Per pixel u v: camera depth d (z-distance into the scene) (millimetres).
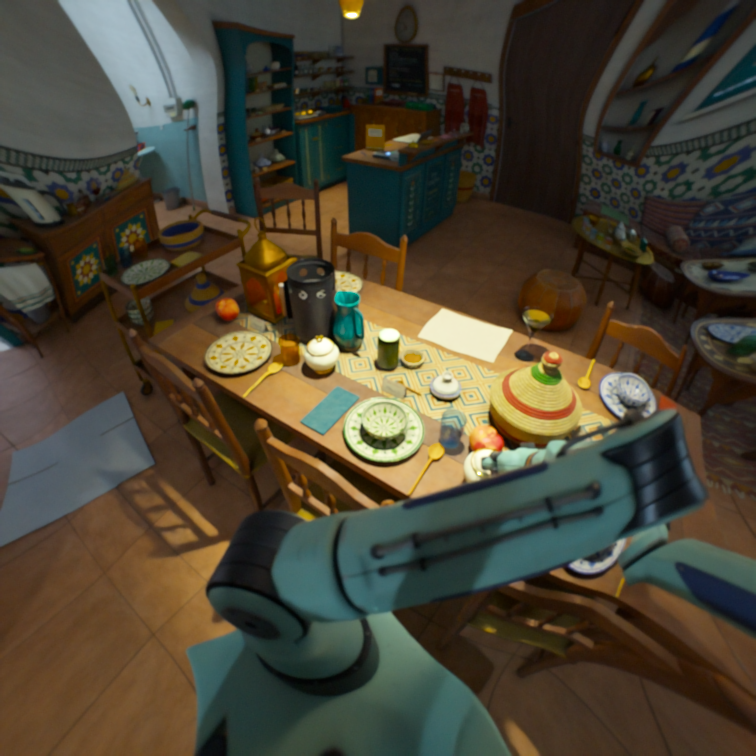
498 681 1198
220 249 1892
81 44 2547
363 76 4529
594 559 868
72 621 1341
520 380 1104
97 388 2359
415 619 1455
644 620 763
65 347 2680
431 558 323
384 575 329
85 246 2657
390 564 333
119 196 2735
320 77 4392
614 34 3056
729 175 3114
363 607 342
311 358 1305
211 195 4311
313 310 1368
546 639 958
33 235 2397
